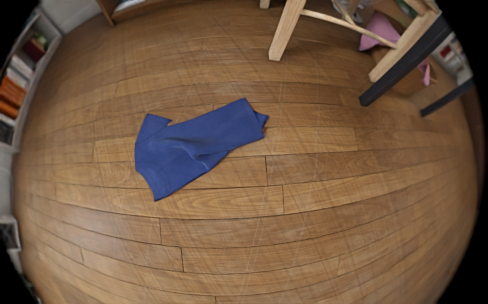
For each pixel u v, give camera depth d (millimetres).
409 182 416
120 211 398
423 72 319
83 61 540
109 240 375
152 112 463
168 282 356
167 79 489
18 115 403
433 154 442
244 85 482
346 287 344
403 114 480
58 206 386
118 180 417
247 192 416
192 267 370
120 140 444
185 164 423
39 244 329
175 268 368
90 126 456
